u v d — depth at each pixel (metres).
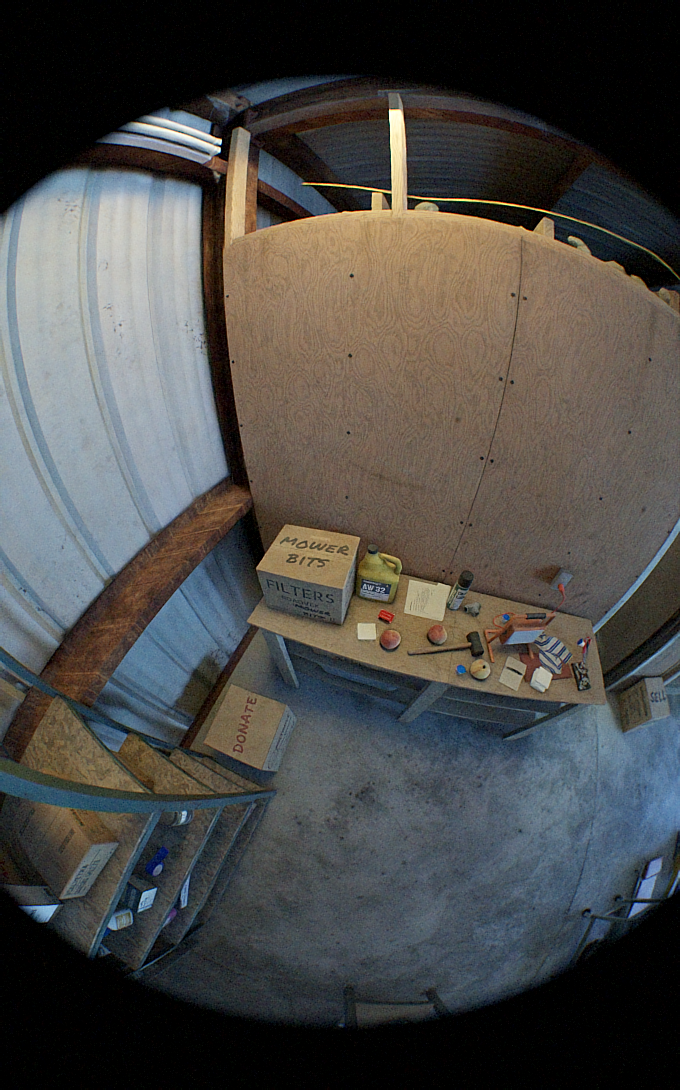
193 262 0.599
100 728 0.772
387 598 1.201
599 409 0.551
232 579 1.739
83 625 0.710
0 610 0.366
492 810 1.039
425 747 1.448
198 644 1.478
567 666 0.917
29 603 0.495
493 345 0.595
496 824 0.954
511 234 0.297
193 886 0.441
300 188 0.682
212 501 1.358
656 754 0.799
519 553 1.052
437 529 1.137
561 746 1.255
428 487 1.024
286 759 1.398
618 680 1.336
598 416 0.567
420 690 1.235
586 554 0.903
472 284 0.481
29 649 0.468
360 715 1.640
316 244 0.503
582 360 0.482
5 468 0.336
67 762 0.308
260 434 1.110
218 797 0.582
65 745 0.340
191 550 1.077
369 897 0.675
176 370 0.852
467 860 0.798
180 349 0.821
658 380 0.343
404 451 0.961
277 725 1.229
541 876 0.512
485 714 1.330
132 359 0.637
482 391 0.711
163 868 0.341
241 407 1.041
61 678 0.568
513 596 1.219
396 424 0.901
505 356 0.602
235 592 1.827
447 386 0.746
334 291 0.625
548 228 0.241
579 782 0.986
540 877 0.509
